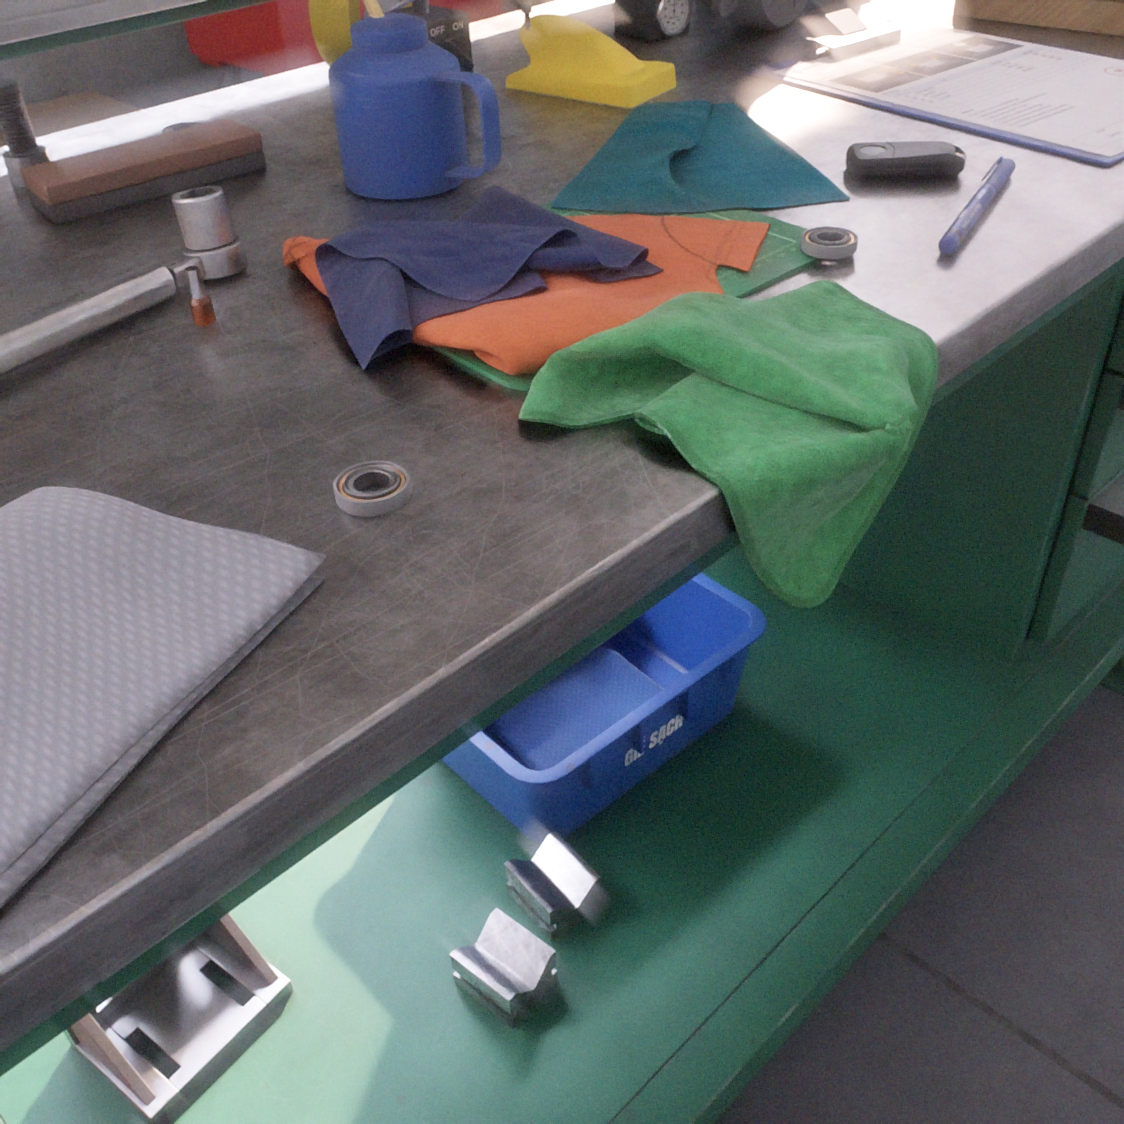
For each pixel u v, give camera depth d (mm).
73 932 304
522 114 863
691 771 1182
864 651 1316
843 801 1142
